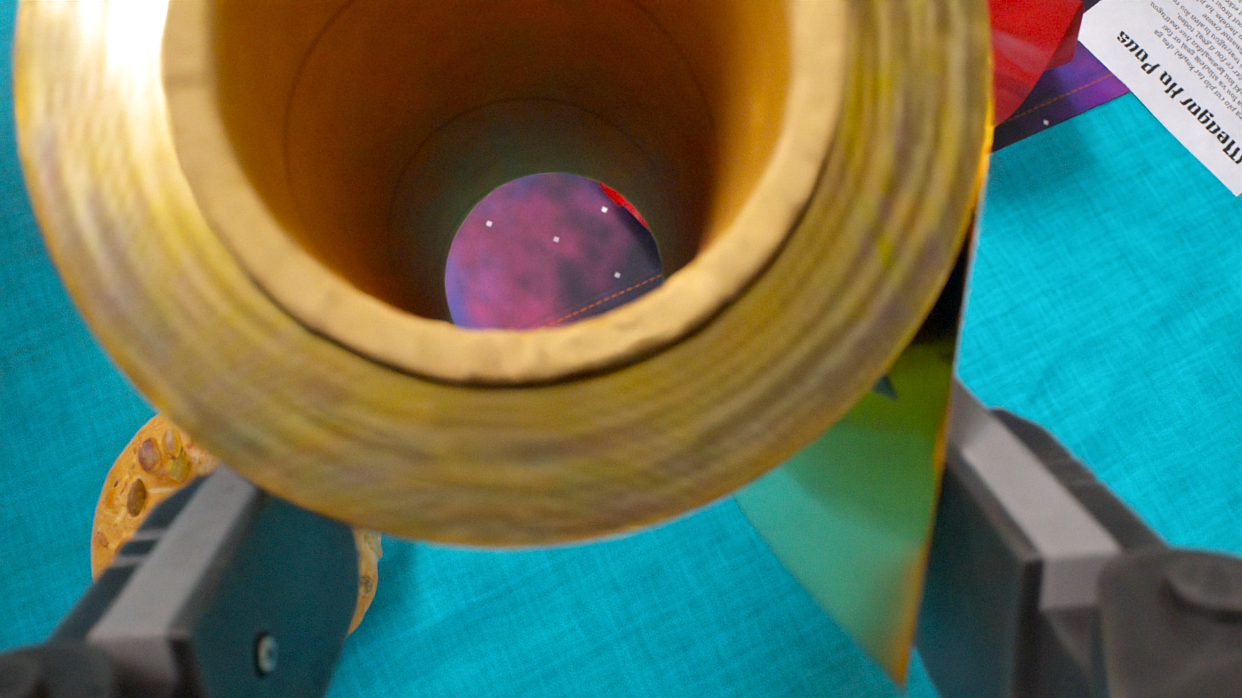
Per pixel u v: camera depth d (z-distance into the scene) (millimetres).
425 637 292
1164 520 310
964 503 72
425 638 292
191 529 75
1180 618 54
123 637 62
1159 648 52
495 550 300
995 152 343
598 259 325
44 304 316
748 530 304
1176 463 315
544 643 293
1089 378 322
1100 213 338
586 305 321
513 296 321
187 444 277
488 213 328
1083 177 342
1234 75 354
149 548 80
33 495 299
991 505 69
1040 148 344
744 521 305
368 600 286
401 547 299
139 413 308
